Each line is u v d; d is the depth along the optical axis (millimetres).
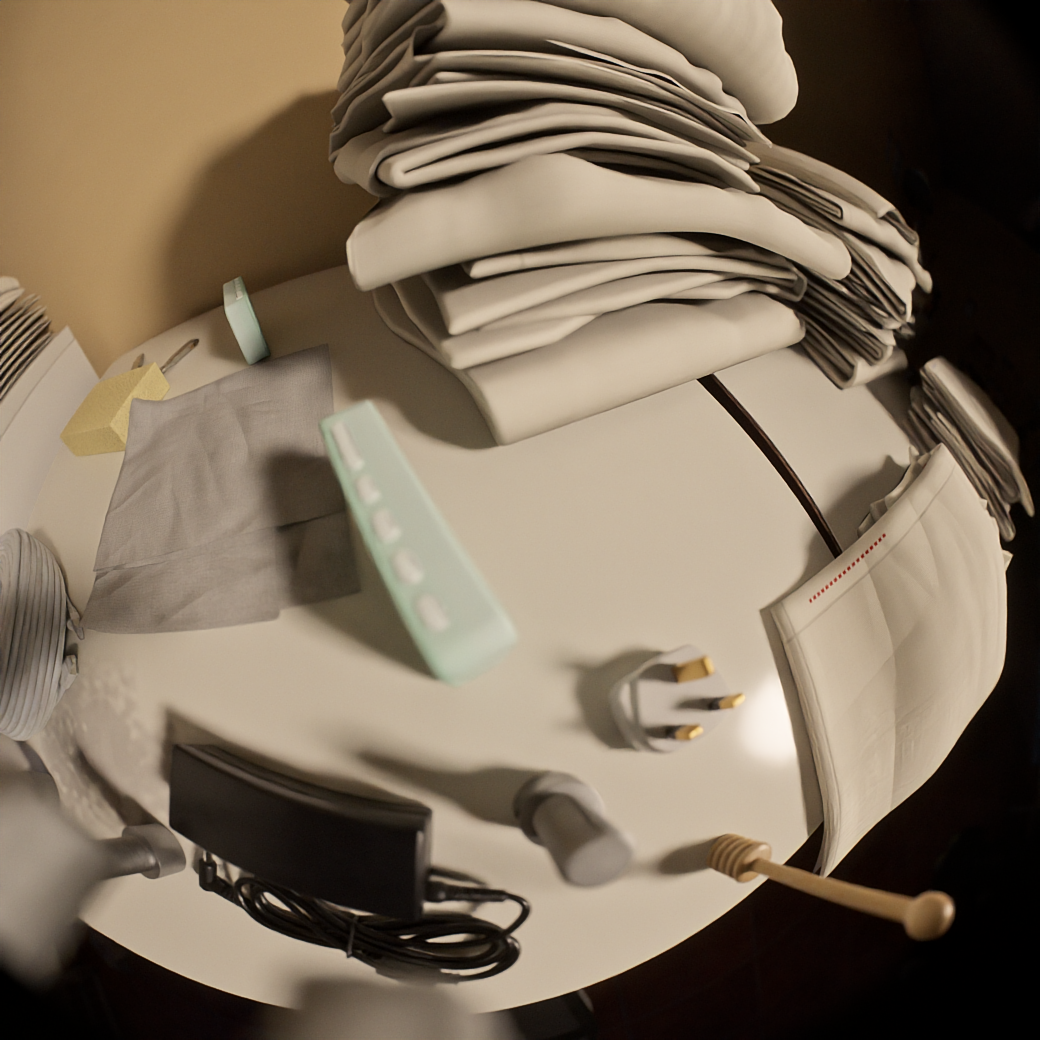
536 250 163
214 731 93
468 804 83
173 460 202
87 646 102
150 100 147
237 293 250
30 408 197
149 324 395
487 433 210
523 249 164
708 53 75
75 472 204
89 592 128
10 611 54
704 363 202
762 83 79
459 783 90
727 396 232
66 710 64
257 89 220
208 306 429
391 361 265
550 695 114
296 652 127
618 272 170
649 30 72
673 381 204
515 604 142
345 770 92
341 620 139
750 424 212
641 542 156
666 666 101
